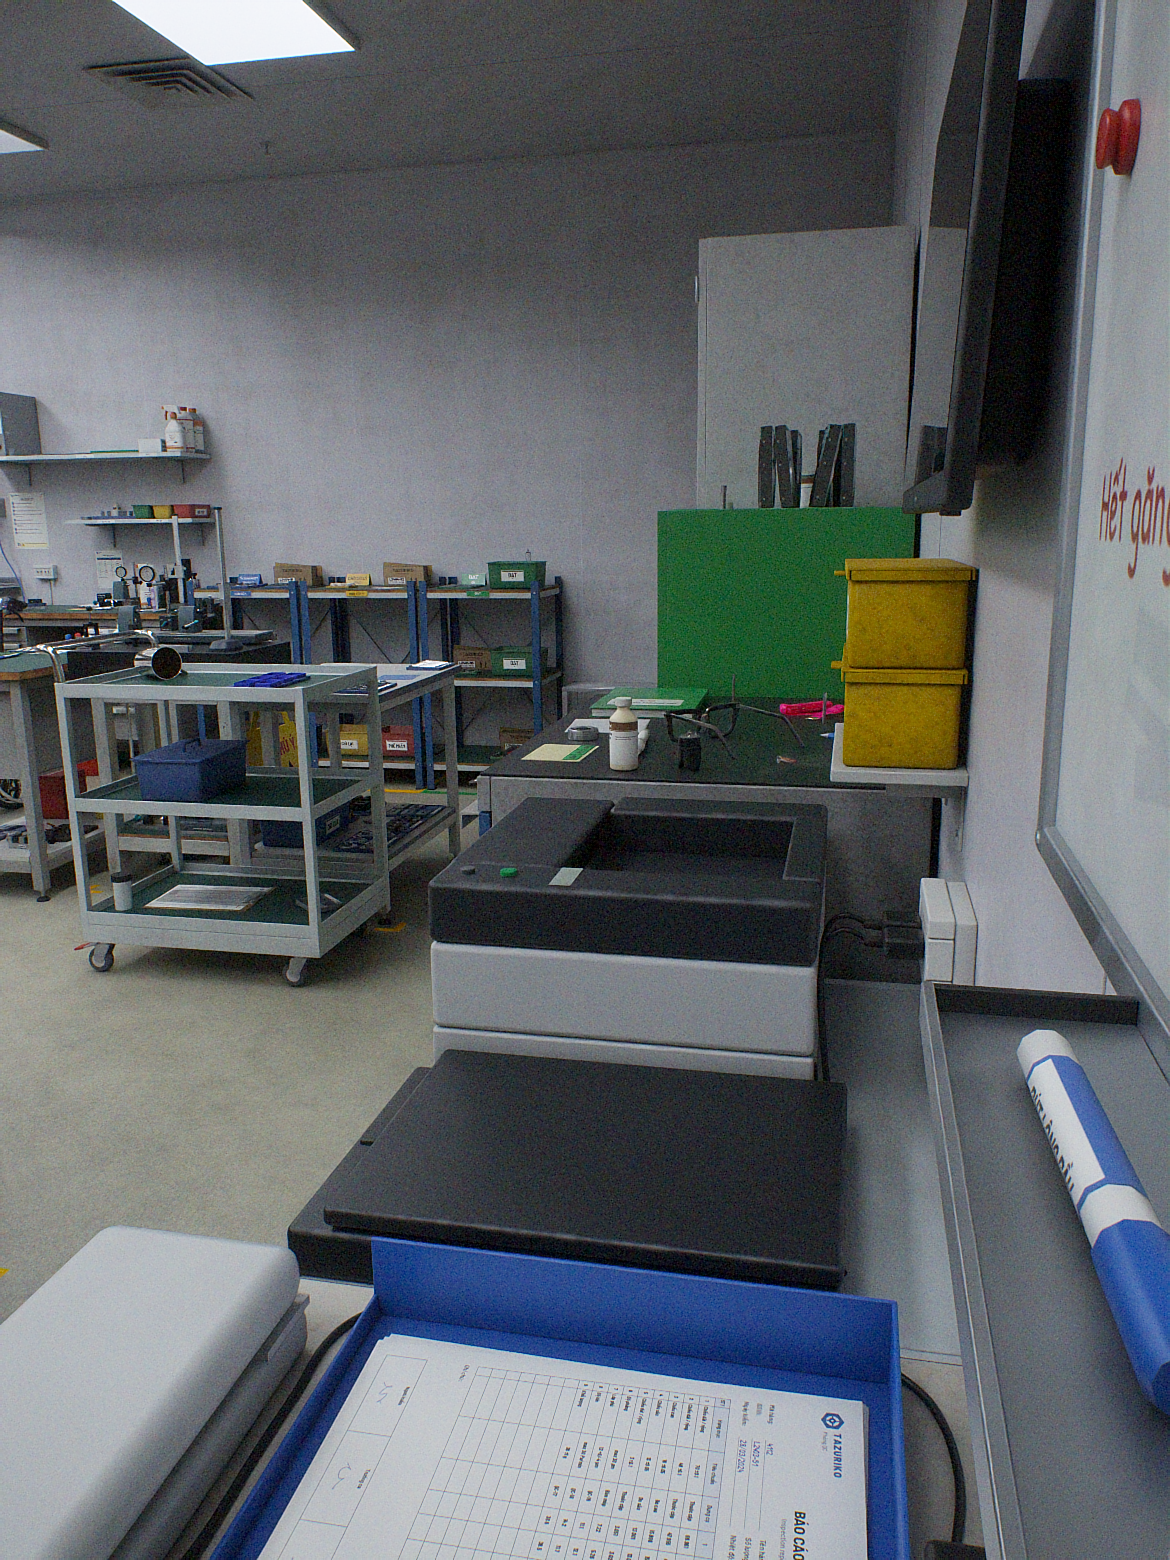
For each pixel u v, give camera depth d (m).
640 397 5.546
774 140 5.178
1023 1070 0.323
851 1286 0.847
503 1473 0.636
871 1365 0.702
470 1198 0.856
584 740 1.704
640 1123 0.959
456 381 5.712
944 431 0.630
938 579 1.061
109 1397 0.602
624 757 1.487
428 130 5.021
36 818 3.998
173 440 5.806
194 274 5.873
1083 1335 0.229
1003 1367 0.220
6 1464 0.559
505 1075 1.045
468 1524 0.603
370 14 3.873
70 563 6.360
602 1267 0.727
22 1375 0.618
